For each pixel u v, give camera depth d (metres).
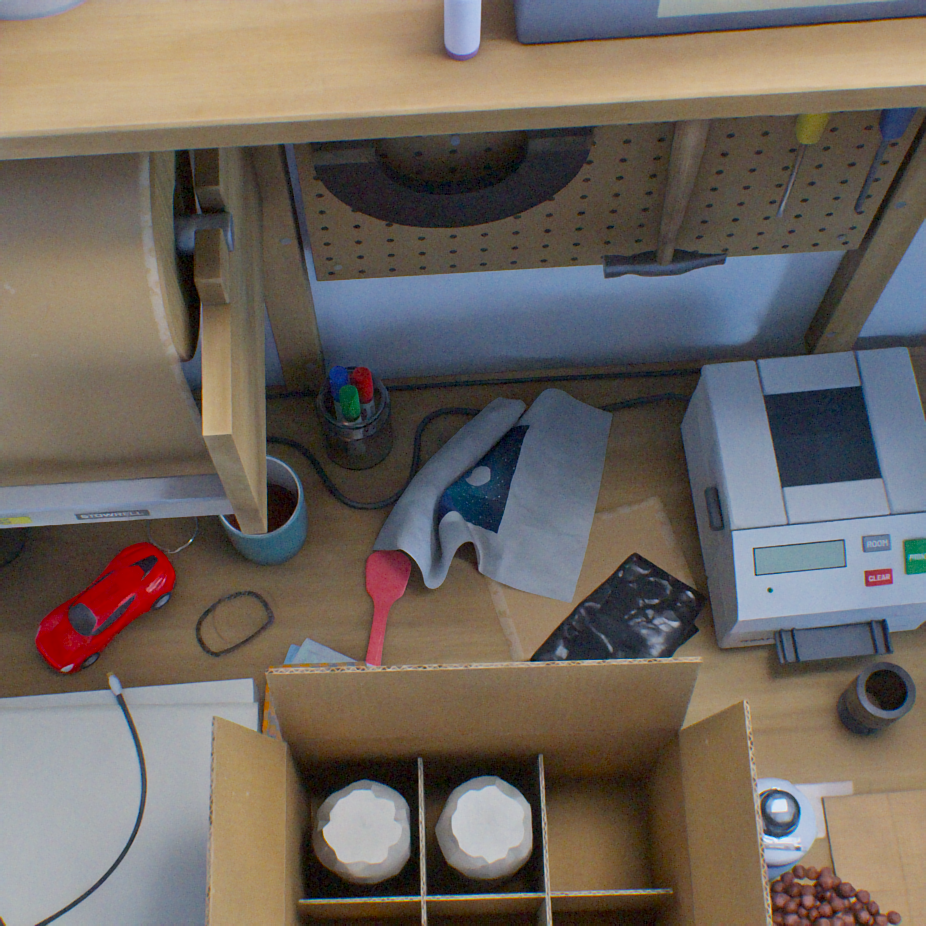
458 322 1.441
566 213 1.197
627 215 1.206
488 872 1.166
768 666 1.388
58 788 1.302
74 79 0.702
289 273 1.269
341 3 0.717
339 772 1.277
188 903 1.266
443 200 1.102
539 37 0.701
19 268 0.828
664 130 1.095
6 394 0.919
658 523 1.441
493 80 0.700
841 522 1.287
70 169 0.826
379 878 1.174
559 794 1.338
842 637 1.342
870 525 1.288
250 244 1.046
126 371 0.900
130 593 1.384
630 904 1.250
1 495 1.003
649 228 1.227
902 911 1.302
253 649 1.398
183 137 0.702
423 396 1.493
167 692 1.333
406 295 1.383
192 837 1.286
